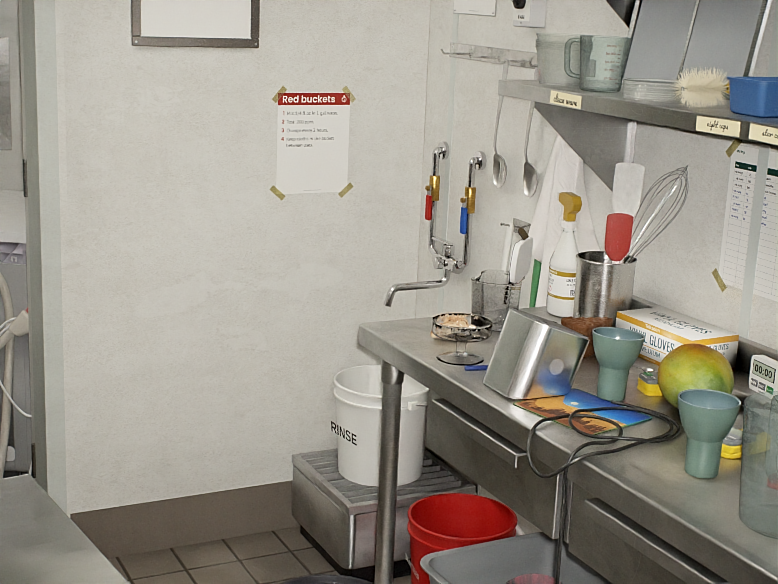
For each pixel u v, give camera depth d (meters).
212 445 3.490
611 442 1.978
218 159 3.298
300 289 3.499
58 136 3.095
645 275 2.693
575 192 2.813
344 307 3.577
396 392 2.621
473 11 3.257
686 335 2.361
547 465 2.057
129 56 3.128
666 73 2.495
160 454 3.425
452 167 3.427
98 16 3.070
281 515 3.641
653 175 2.645
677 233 2.587
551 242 2.890
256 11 3.235
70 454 3.307
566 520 2.054
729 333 2.389
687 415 1.831
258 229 3.398
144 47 3.139
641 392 2.250
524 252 2.585
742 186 2.402
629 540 1.811
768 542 1.650
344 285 3.560
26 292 3.445
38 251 3.171
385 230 3.577
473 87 3.294
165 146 3.225
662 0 2.535
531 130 3.057
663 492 1.801
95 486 3.361
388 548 2.708
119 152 3.174
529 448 2.011
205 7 3.178
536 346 2.159
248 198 3.363
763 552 1.619
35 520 1.804
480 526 3.280
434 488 3.404
